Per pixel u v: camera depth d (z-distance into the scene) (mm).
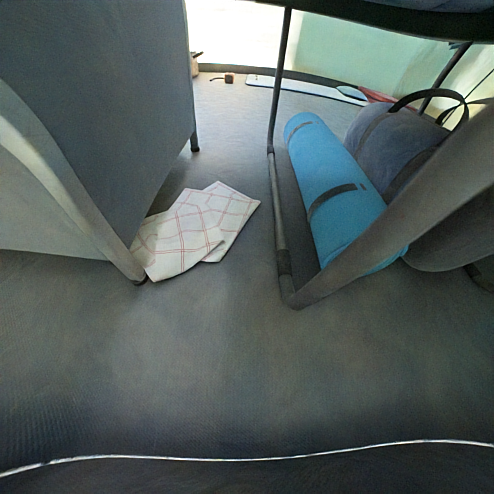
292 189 474
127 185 223
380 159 379
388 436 176
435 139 271
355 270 110
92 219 164
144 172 263
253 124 747
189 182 455
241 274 313
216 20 1401
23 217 153
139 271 268
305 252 353
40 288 248
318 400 205
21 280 250
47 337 207
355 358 240
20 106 87
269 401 203
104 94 149
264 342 249
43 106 98
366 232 95
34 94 93
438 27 345
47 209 144
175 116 349
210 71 1848
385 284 323
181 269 297
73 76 114
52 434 154
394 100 1408
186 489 107
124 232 227
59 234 178
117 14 145
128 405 179
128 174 222
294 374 225
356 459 148
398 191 328
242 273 314
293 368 230
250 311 275
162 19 218
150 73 222
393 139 340
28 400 167
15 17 87
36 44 94
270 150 552
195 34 1500
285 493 105
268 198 442
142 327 243
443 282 335
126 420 169
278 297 293
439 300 306
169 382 205
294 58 1716
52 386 176
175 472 128
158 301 269
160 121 289
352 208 251
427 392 206
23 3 91
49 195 130
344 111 1157
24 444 150
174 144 368
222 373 220
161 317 255
